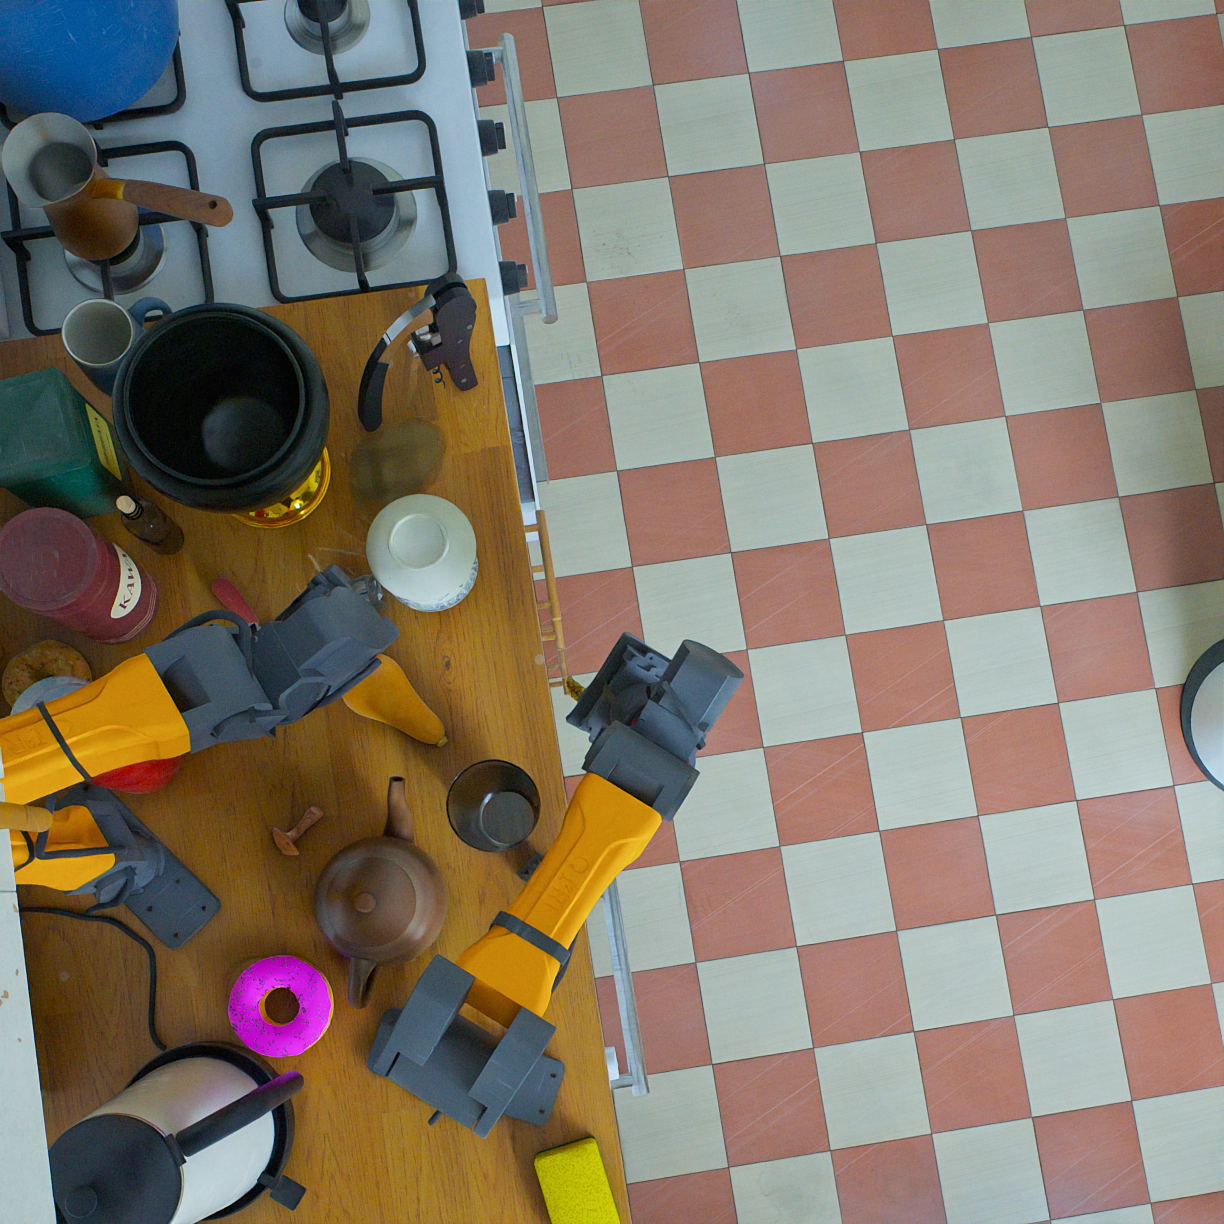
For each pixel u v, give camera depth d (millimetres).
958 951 1986
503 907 1073
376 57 1182
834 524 2034
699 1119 1952
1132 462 2058
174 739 706
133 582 1021
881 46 2101
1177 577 2045
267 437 1053
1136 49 2116
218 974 1061
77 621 989
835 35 2100
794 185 2077
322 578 854
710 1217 1941
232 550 1090
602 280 2054
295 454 939
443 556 994
